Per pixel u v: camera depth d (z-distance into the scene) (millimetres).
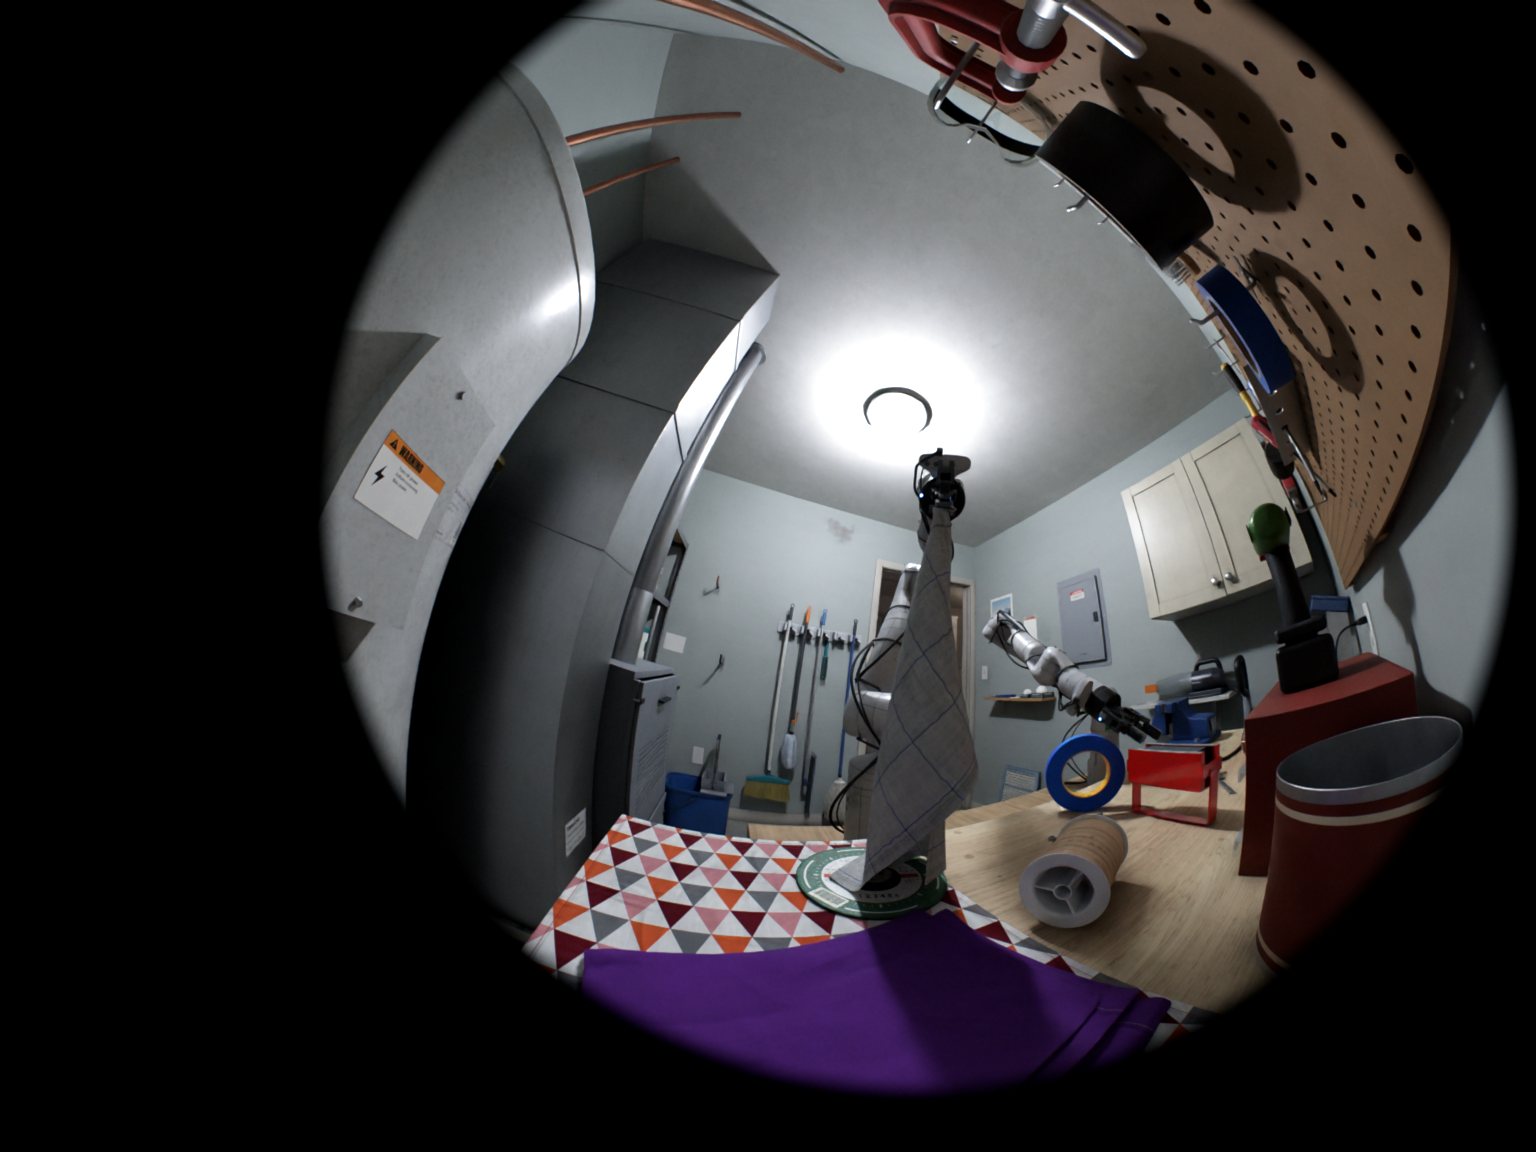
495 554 334
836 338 1373
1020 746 1927
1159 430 1687
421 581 93
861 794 427
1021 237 943
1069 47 65
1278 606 902
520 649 309
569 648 372
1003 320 1253
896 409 1634
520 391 218
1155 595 1272
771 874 176
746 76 428
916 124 633
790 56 398
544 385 283
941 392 1627
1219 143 64
